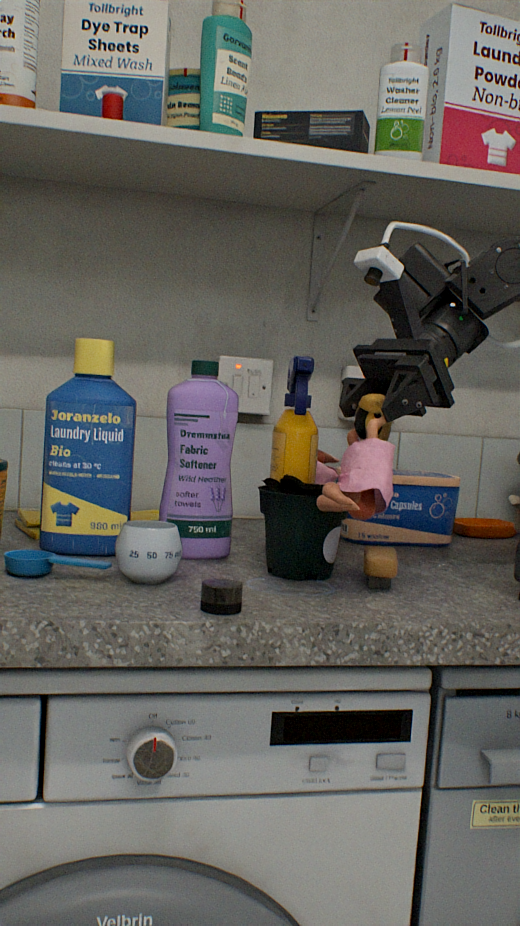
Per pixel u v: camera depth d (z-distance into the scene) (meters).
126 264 1.329
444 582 1.010
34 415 1.314
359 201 1.207
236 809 0.846
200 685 0.824
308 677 0.847
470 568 1.108
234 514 1.398
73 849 0.814
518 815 0.917
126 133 1.040
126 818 0.823
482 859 0.913
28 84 1.043
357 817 0.876
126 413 1.013
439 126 1.225
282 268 1.383
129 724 0.810
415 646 0.817
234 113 1.113
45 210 1.295
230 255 1.363
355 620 0.810
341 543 1.229
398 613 0.848
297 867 0.867
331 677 0.853
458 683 0.884
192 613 0.795
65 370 1.325
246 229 1.364
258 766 0.843
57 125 1.022
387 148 1.160
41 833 0.806
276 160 1.094
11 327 1.301
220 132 1.103
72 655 0.746
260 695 0.840
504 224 1.383
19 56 1.031
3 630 0.731
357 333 1.422
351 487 0.836
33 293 1.303
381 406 0.878
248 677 0.834
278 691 0.852
